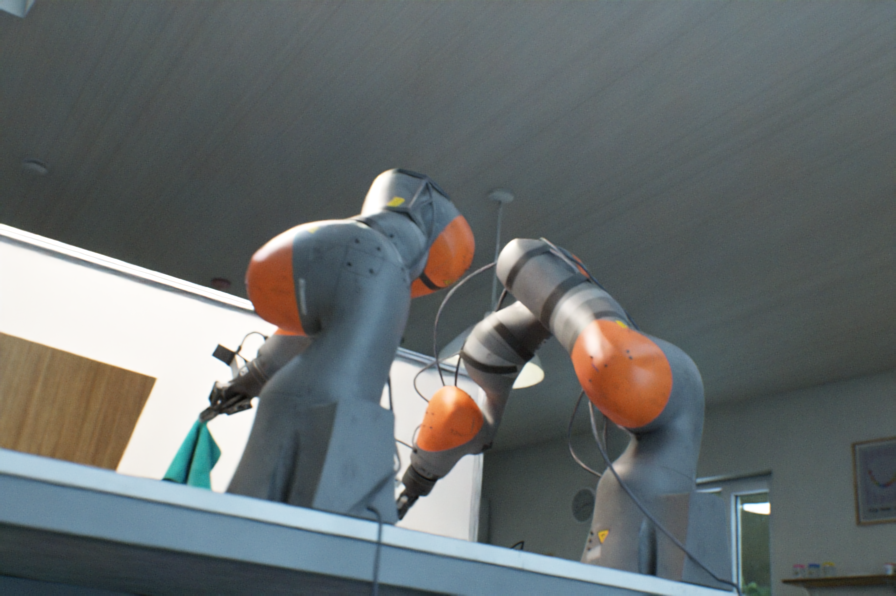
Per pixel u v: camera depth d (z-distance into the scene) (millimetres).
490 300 5398
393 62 3477
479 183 4220
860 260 4608
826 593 5842
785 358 5865
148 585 2151
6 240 2437
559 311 2065
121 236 5004
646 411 1826
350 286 1463
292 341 2140
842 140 3707
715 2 3063
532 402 7073
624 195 4218
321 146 4041
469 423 2294
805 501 6112
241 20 3327
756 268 4773
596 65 3402
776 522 6226
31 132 4119
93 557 1750
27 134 4136
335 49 3434
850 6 3032
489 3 3149
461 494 3044
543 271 2116
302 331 1528
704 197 4181
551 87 3541
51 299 2466
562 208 4368
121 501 1154
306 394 1408
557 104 3635
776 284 4923
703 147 3825
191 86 3713
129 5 3300
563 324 2046
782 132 3689
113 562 1798
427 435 2318
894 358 5727
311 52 3460
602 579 1539
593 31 3237
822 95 3459
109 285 2560
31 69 3692
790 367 5999
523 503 8048
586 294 2053
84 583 2226
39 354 1764
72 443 1794
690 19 3145
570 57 3373
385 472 1367
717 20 3139
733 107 3567
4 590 2197
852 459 5929
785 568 6091
